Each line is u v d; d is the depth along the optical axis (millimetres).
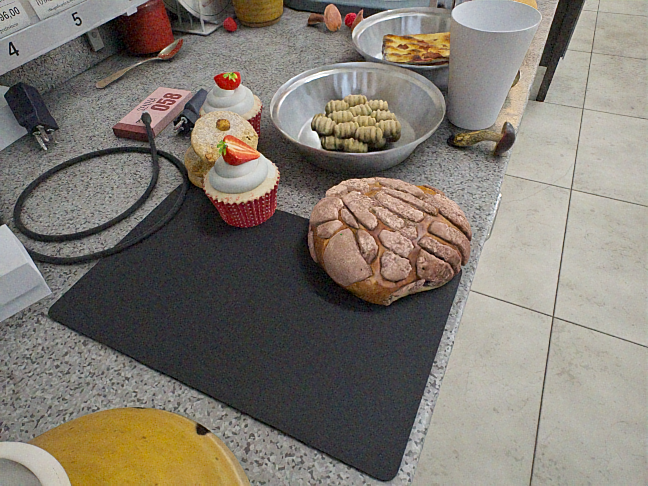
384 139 454
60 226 412
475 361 1258
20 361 317
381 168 439
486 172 439
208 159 407
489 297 1407
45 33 473
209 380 297
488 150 463
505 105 522
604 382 1201
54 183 458
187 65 635
